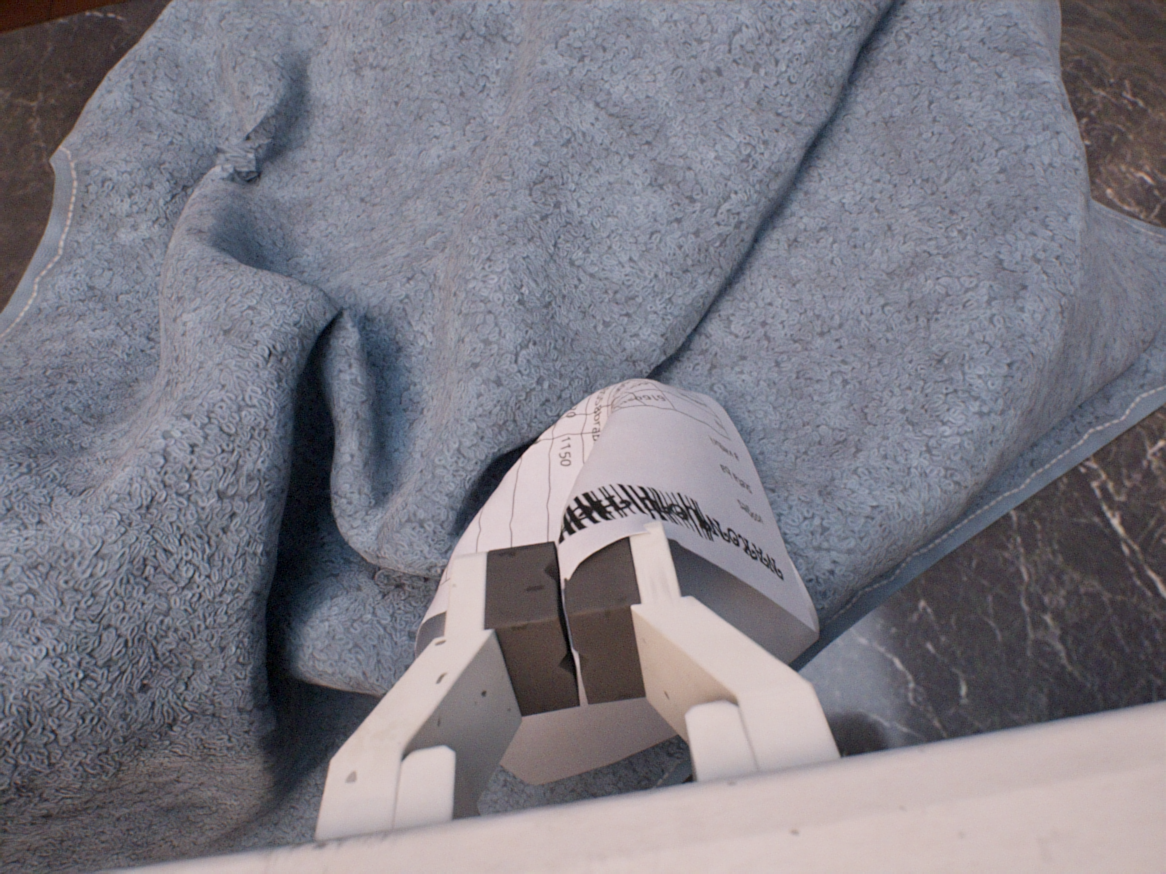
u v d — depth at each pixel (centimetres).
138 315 22.4
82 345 20.6
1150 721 6.6
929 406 17.5
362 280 21.0
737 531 13.8
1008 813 6.1
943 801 6.3
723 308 21.2
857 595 25.2
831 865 6.0
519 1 24.2
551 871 6.3
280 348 16.2
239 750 17.0
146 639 14.6
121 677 14.4
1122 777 6.2
